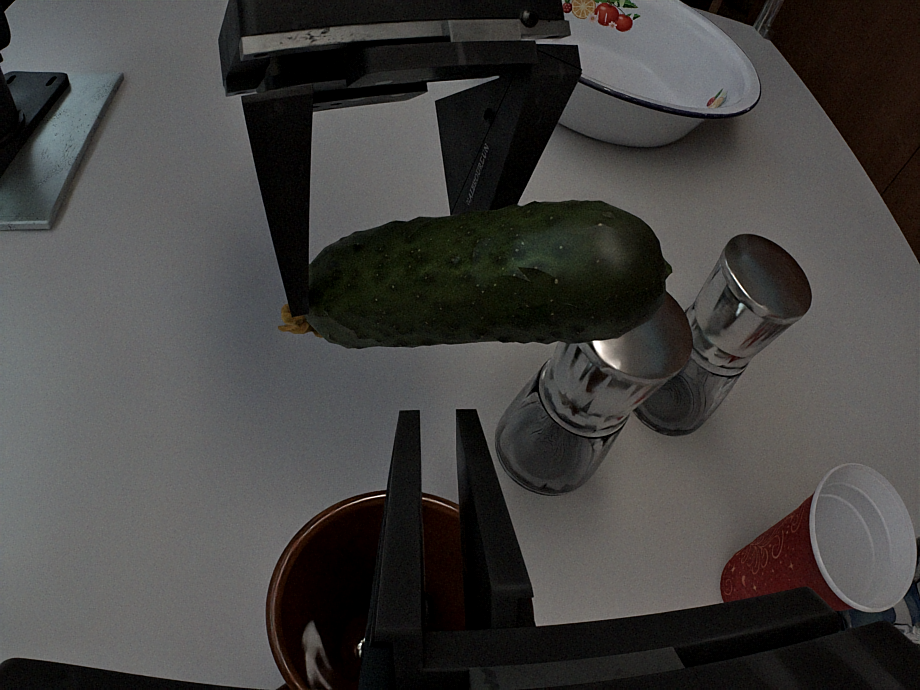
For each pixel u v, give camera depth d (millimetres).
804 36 1001
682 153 581
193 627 277
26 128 418
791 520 286
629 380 251
